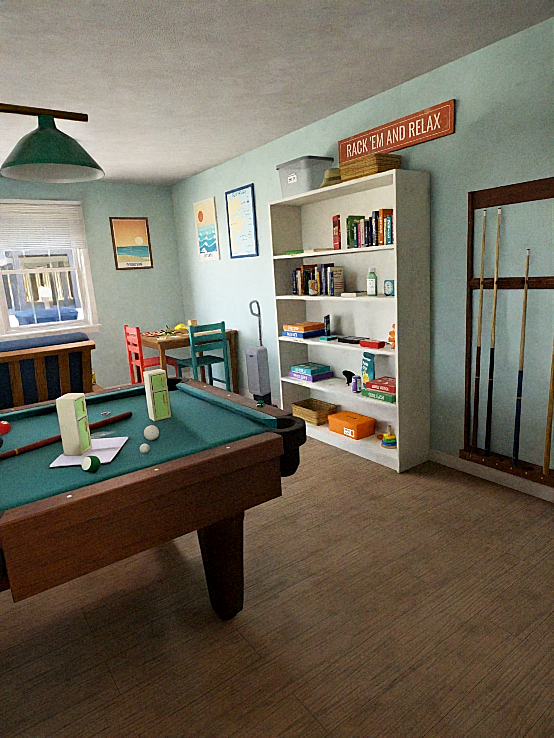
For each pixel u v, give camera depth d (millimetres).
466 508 2608
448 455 3126
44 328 5231
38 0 1835
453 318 2934
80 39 2152
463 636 1732
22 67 2393
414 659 1646
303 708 1490
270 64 2544
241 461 1548
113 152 4118
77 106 2977
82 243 5314
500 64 2453
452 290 2906
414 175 2811
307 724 1438
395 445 3284
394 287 3046
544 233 2419
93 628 1890
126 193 5539
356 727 1419
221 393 2258
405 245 2844
